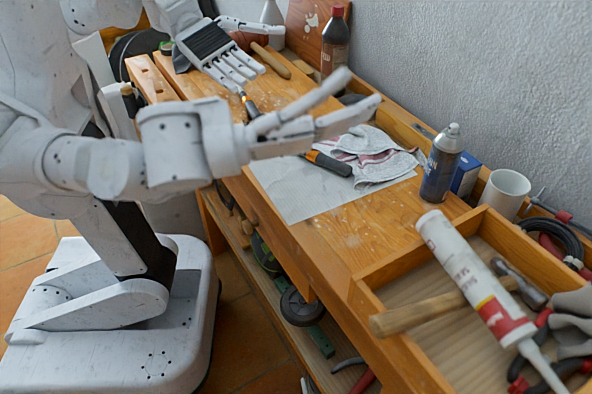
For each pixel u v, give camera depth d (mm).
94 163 512
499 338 529
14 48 615
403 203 817
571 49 693
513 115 830
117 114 1368
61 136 570
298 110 421
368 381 992
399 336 542
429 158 763
